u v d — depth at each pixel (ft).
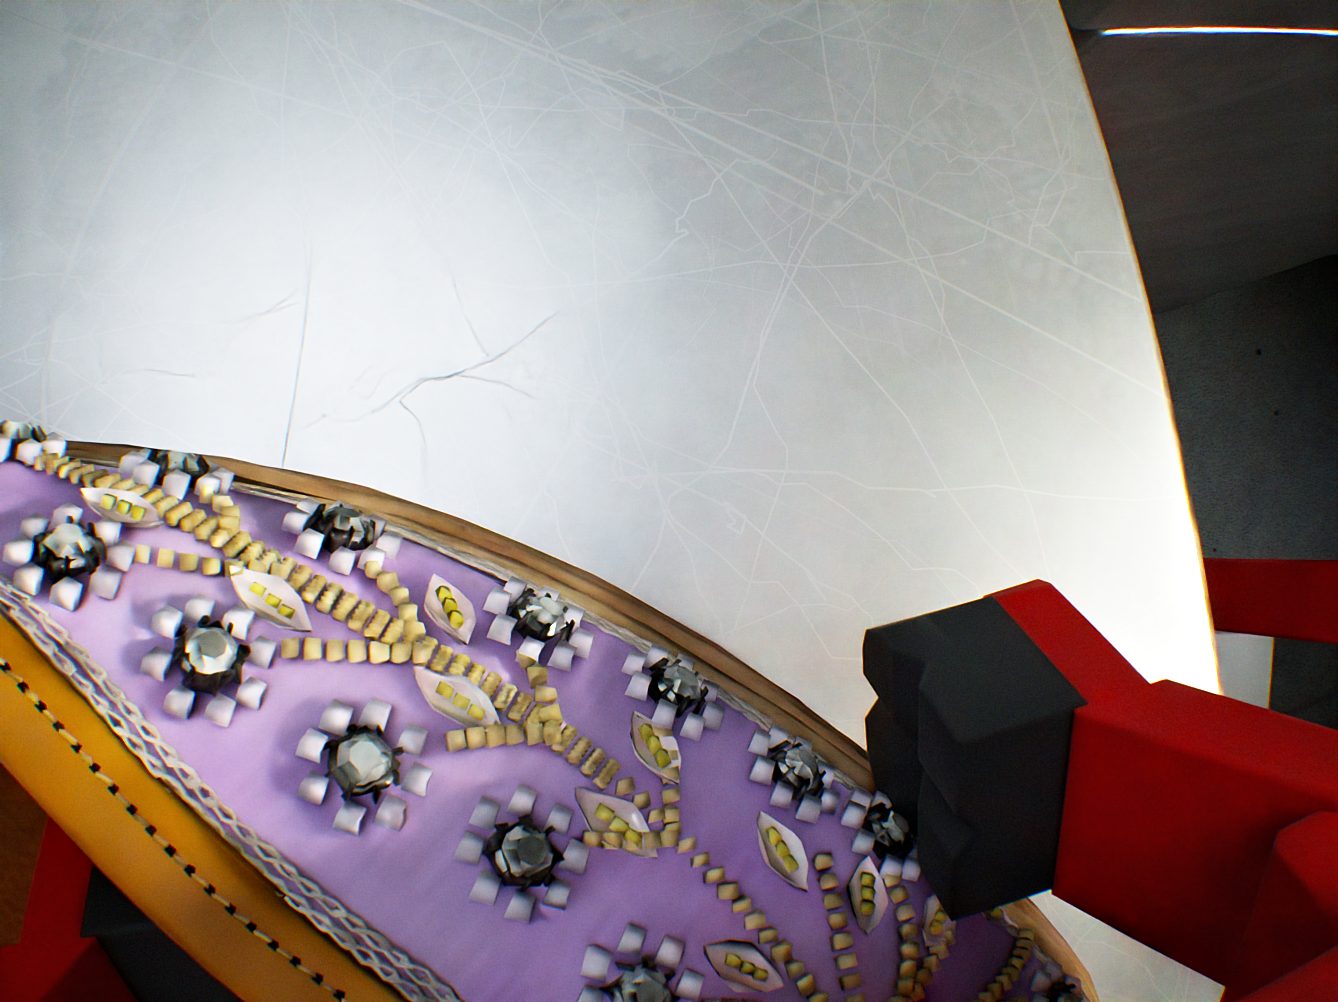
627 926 0.228
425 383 0.524
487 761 0.238
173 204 0.511
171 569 0.231
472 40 0.532
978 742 0.236
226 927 0.199
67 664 0.206
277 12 0.520
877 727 0.295
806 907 0.256
